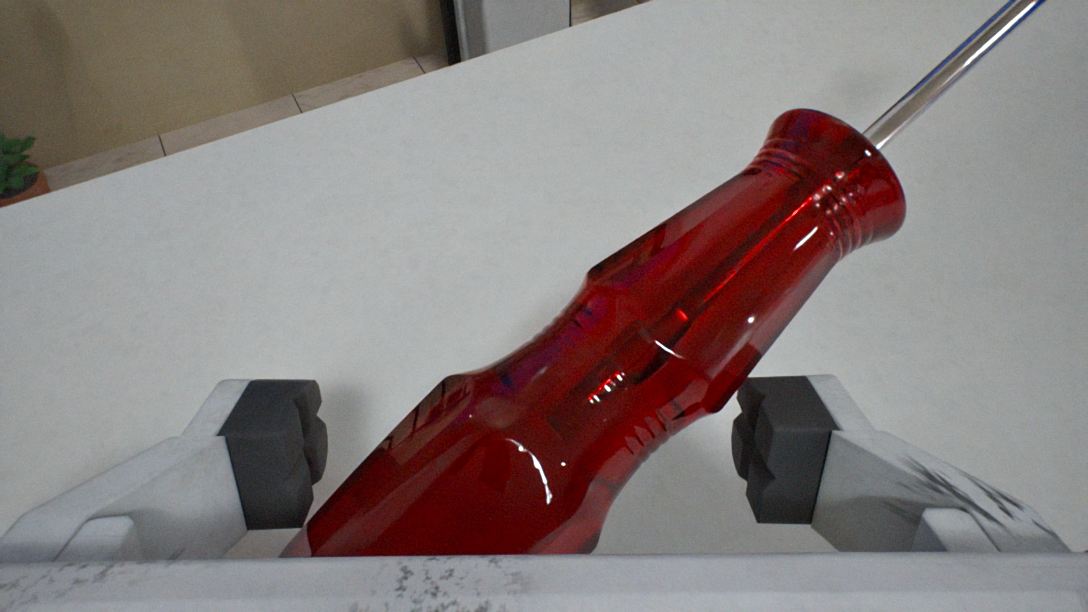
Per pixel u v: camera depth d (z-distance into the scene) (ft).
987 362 0.694
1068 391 0.673
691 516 0.610
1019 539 0.273
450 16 1.575
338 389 0.693
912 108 0.396
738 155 0.876
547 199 0.840
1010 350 0.701
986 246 0.780
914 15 1.041
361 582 0.223
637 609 0.212
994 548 0.268
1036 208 0.811
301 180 0.869
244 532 0.359
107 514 0.291
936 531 0.276
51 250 0.811
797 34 1.022
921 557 0.235
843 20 1.039
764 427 0.353
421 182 0.862
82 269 0.793
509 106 0.944
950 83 0.399
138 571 0.229
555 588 0.219
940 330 0.717
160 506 0.312
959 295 0.742
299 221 0.829
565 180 0.858
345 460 0.649
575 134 0.907
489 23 1.443
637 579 0.224
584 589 0.219
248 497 0.353
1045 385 0.677
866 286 0.752
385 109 0.946
